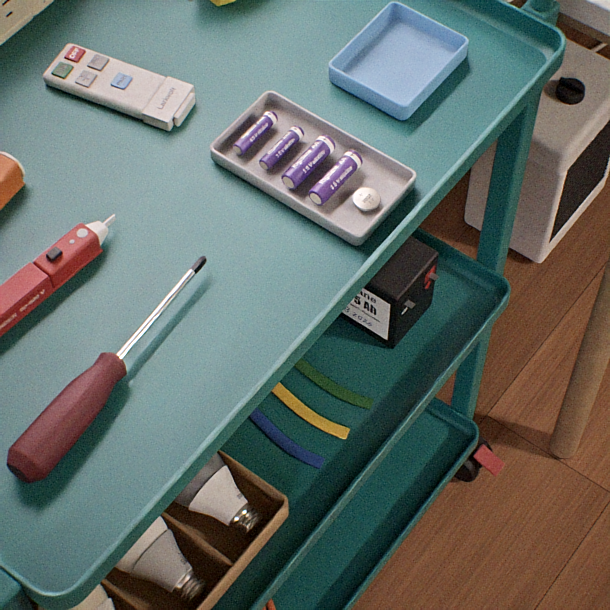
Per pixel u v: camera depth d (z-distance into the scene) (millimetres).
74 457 849
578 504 1660
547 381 1759
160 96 1007
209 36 1058
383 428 1245
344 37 1056
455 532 1639
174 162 985
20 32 1060
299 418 1251
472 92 1023
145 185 973
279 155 974
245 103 1018
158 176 978
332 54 1046
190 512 1194
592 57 1743
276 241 944
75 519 825
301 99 1020
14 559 811
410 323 1293
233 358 890
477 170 1788
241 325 905
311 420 1247
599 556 1621
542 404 1739
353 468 1222
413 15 1050
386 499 1533
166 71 1037
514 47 1049
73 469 844
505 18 1056
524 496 1666
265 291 920
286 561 1171
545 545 1629
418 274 1234
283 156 985
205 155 989
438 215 1914
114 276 928
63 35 1058
